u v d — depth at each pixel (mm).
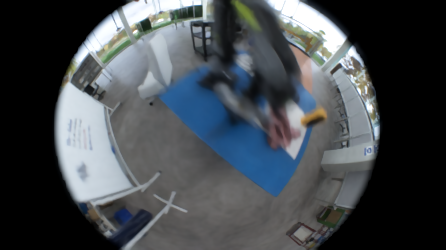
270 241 609
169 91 358
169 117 1374
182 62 1777
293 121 340
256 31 71
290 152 301
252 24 63
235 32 143
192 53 1912
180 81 374
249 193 1099
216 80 329
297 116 349
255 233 795
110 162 583
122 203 787
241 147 305
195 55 1875
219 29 127
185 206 1000
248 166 288
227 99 166
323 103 1756
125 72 1798
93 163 304
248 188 1124
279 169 285
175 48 2056
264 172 282
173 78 1610
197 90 361
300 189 1070
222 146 304
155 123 1337
